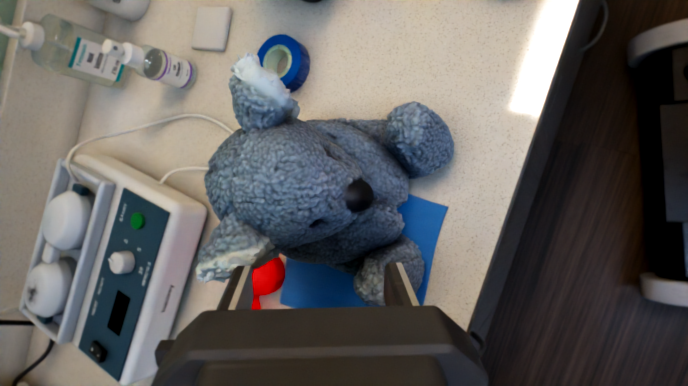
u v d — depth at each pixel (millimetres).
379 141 393
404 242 383
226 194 265
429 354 150
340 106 443
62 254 535
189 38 539
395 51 419
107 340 491
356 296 426
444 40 398
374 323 161
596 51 1133
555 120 910
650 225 975
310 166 269
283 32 477
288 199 264
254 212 264
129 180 495
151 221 468
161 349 166
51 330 515
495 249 382
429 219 397
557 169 1162
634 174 1086
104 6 541
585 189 1131
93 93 618
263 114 268
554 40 358
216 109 515
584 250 1127
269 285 448
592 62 1136
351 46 440
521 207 830
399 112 350
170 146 546
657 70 915
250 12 499
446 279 389
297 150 269
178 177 538
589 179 1128
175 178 540
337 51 447
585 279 1123
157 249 463
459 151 388
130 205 483
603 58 1126
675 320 1038
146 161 564
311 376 141
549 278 1160
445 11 399
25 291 501
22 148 570
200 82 528
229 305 191
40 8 540
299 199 267
